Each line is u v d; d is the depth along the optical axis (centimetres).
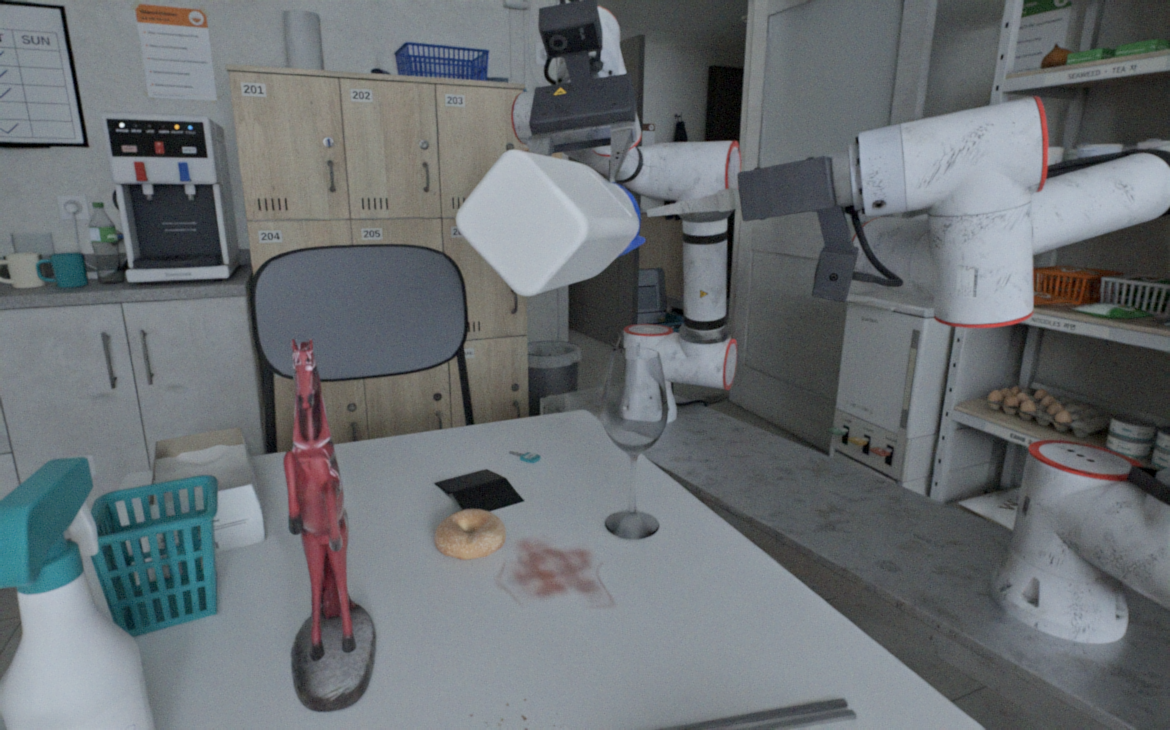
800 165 56.4
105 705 41.6
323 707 51.7
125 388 191.2
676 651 59.1
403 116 218.5
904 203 56.8
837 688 54.9
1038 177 51.9
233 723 51.1
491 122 230.4
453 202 231.6
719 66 523.2
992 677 77.2
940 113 233.5
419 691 54.4
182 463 89.2
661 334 144.9
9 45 202.9
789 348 302.8
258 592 67.4
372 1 240.5
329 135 211.0
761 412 324.9
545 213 52.9
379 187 220.7
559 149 76.7
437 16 250.4
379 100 214.4
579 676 56.1
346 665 54.4
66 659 40.5
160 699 53.4
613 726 50.9
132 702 43.5
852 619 175.2
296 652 56.6
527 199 53.2
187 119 187.5
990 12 213.6
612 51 81.6
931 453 208.7
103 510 63.0
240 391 203.8
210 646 59.5
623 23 480.4
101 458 192.9
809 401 291.2
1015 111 51.8
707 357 138.6
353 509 84.7
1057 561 78.8
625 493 89.4
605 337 474.7
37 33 204.8
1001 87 175.0
